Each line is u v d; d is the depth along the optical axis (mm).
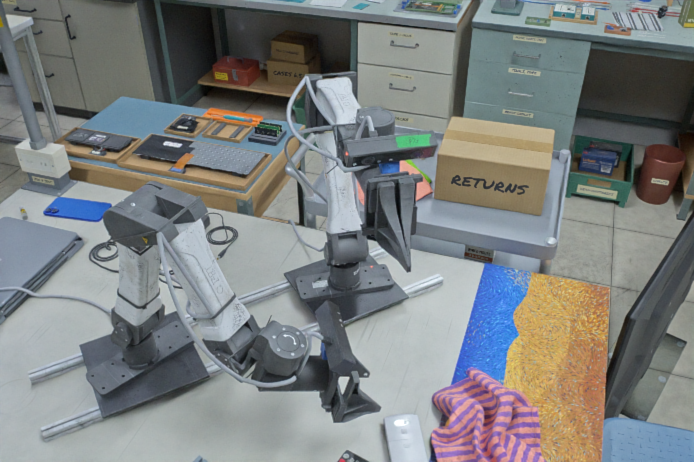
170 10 3420
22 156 1727
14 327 1358
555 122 2827
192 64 3726
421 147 894
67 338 1333
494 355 1287
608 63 3258
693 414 2078
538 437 1117
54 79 3572
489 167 1550
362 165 902
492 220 1574
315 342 1320
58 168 1719
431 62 2869
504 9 2762
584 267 2657
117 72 3402
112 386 1187
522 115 2857
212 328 1002
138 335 1135
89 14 3250
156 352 1237
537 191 1549
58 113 3783
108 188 1773
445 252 1990
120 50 3315
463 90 3305
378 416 1176
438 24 2753
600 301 1405
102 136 1859
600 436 1135
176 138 1846
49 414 1183
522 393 1166
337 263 1316
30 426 1162
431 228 1534
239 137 1880
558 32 2600
